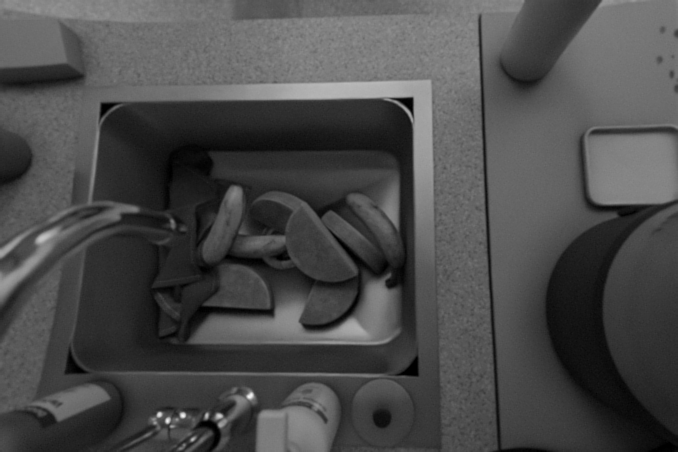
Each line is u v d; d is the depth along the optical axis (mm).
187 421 399
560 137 495
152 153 635
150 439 399
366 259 592
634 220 360
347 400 455
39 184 523
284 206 601
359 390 451
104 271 534
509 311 464
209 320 646
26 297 184
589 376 385
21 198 521
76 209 219
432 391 452
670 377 271
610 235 375
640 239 326
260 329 639
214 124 590
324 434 349
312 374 463
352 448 449
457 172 495
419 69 520
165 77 539
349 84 520
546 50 441
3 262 181
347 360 527
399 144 614
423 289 471
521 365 453
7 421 369
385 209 660
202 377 469
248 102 526
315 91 521
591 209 478
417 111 508
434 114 509
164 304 639
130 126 573
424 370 456
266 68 533
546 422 442
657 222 326
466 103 509
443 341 462
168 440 401
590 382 393
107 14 1599
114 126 551
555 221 478
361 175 672
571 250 438
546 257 472
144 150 617
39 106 541
